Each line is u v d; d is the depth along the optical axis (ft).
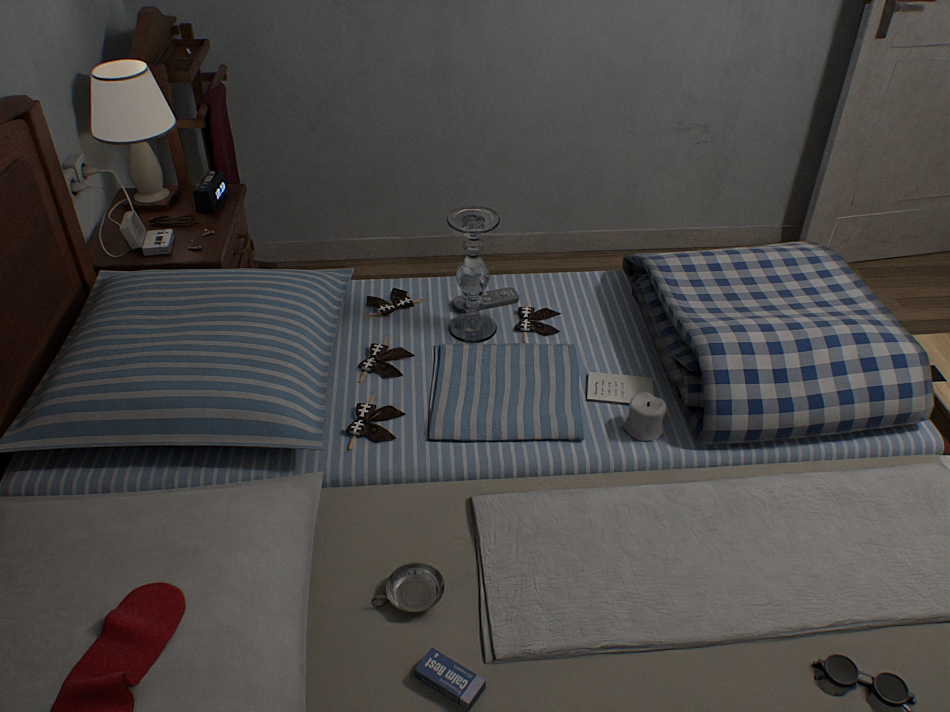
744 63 9.362
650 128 9.780
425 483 5.036
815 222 10.011
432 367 5.966
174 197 7.751
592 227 10.579
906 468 5.067
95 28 7.664
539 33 8.974
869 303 5.866
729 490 4.916
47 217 6.064
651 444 5.372
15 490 5.030
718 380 5.222
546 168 10.004
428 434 5.416
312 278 6.240
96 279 6.492
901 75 8.985
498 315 6.474
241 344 5.444
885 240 10.451
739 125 9.842
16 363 5.506
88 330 5.613
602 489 4.957
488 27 8.890
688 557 4.589
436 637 4.209
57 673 3.531
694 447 5.353
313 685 3.997
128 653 3.611
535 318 6.421
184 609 3.813
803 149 10.108
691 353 5.564
